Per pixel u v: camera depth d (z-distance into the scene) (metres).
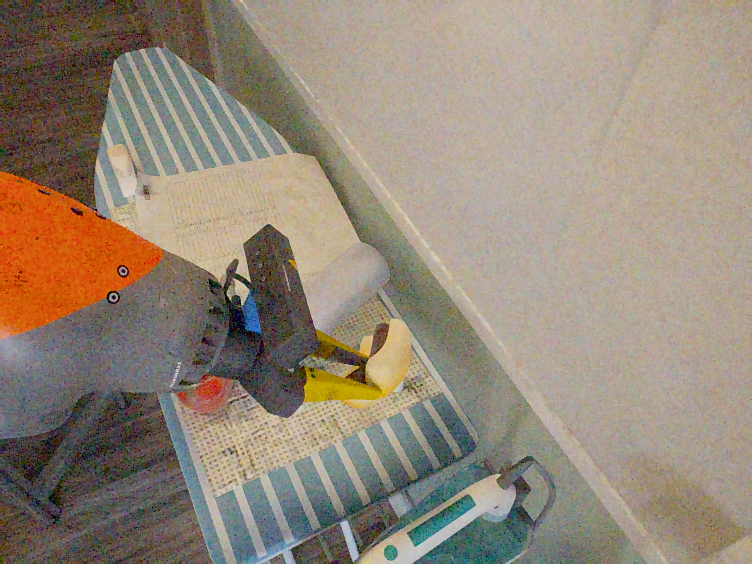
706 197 0.424
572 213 0.559
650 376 0.537
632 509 0.629
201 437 0.757
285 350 0.398
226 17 1.489
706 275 0.446
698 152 0.417
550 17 0.501
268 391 0.448
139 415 1.696
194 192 1.046
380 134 0.890
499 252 0.698
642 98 0.445
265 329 0.410
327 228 1.007
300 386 0.456
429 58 0.695
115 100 1.211
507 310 0.726
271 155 1.126
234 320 0.442
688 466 0.531
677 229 0.456
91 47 2.925
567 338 0.633
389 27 0.757
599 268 0.550
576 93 0.503
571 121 0.520
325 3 0.912
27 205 0.331
